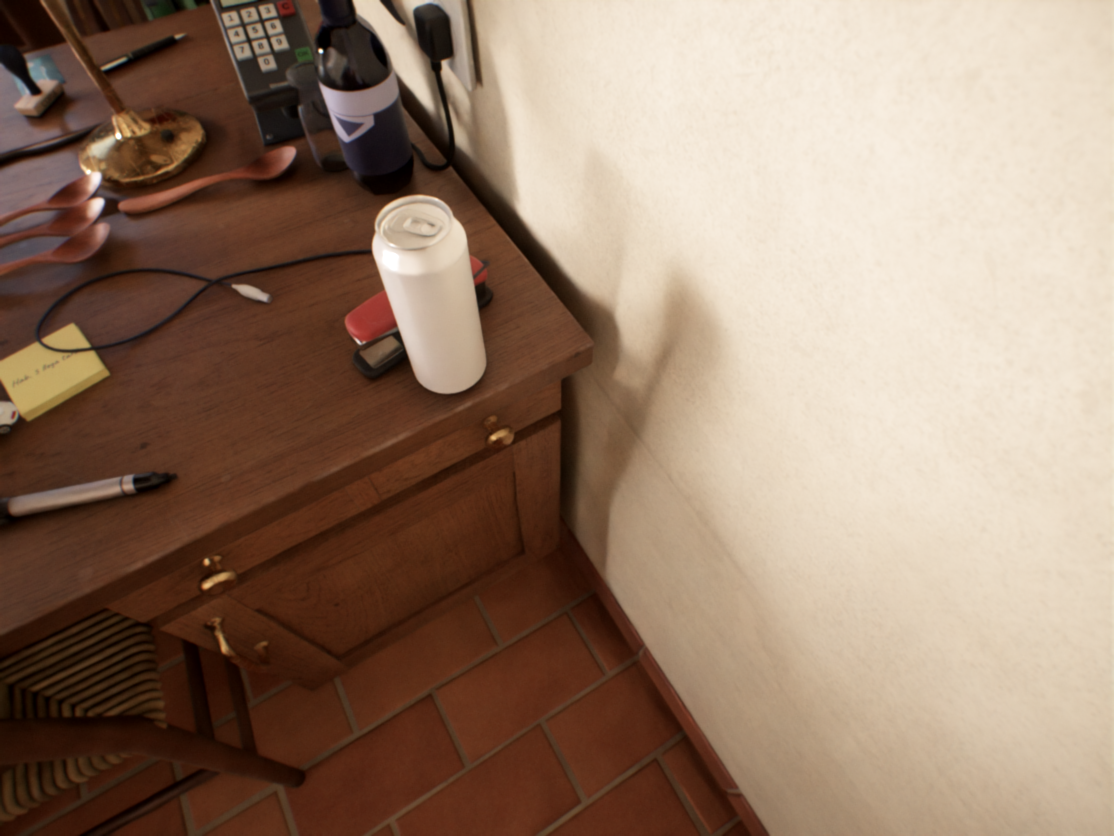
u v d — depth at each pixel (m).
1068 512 0.271
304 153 0.735
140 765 1.072
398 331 0.553
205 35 0.877
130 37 0.877
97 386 0.562
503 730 1.090
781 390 0.413
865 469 0.375
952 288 0.272
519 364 0.568
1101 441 0.245
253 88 0.654
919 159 0.258
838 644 0.496
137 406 0.550
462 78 0.608
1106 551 0.264
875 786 0.550
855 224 0.301
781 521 0.488
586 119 0.473
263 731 1.094
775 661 0.620
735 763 0.917
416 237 0.419
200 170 0.721
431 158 0.727
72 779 0.668
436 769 1.060
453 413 0.544
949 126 0.242
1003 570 0.317
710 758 1.010
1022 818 0.392
